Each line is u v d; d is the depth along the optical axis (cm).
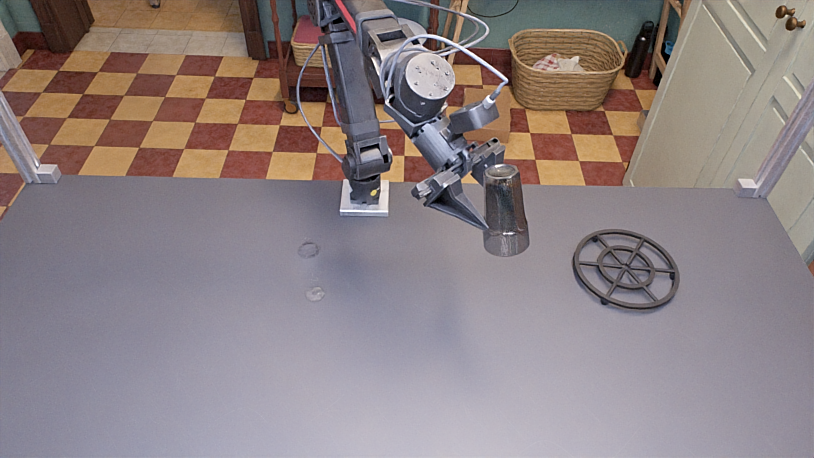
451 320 99.4
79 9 326.0
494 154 79.6
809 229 139.7
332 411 87.8
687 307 102.7
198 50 327.0
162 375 91.1
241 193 118.8
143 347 94.3
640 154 240.9
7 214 113.1
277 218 114.4
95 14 350.1
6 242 108.4
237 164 263.7
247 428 85.7
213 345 94.9
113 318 97.9
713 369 94.6
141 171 258.9
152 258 106.8
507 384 91.7
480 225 77.7
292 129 281.9
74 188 118.4
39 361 92.2
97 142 271.2
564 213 117.6
